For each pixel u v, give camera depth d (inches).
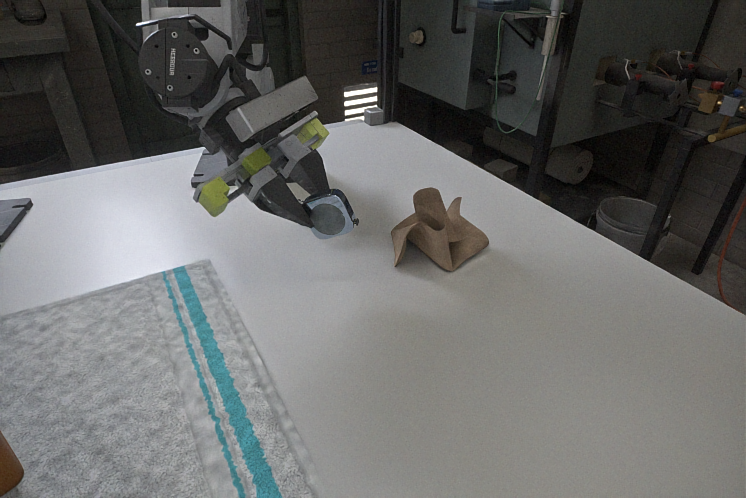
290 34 93.83
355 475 12.94
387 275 20.42
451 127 124.35
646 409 14.76
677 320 18.15
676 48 68.91
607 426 14.25
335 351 16.74
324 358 16.46
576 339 17.28
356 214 24.76
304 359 16.42
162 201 25.83
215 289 19.31
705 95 53.15
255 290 19.53
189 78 15.62
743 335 17.49
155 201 25.83
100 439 13.60
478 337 17.35
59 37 54.54
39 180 28.18
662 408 14.79
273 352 16.68
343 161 30.39
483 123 73.08
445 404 14.89
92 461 13.03
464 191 27.00
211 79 16.22
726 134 53.48
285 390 15.31
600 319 18.18
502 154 99.05
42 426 13.95
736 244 77.62
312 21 92.81
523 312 18.49
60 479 12.60
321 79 99.64
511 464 13.22
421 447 13.65
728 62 70.40
